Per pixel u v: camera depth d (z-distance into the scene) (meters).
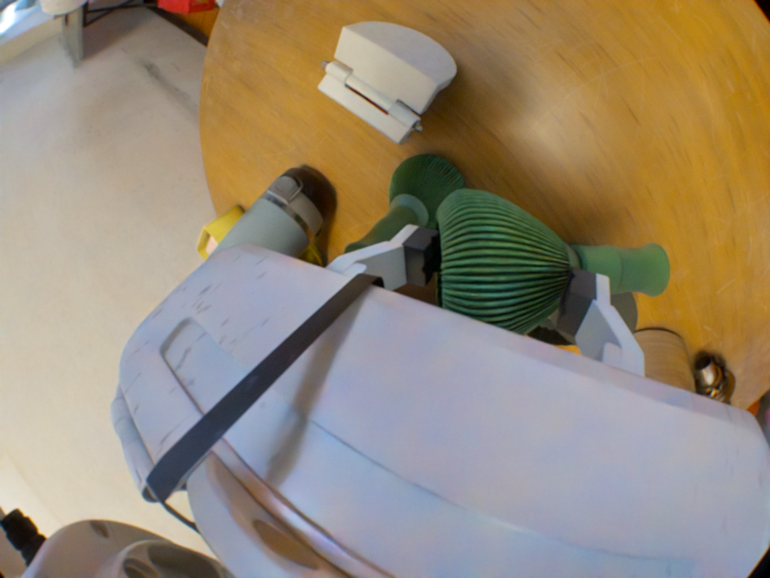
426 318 0.064
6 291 0.290
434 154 0.224
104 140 0.578
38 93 0.386
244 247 0.104
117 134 0.611
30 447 0.223
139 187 0.621
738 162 0.067
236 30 0.211
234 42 0.224
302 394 0.053
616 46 0.091
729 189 0.084
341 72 0.156
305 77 0.226
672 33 0.055
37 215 0.394
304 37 0.195
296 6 0.172
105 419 0.393
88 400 0.383
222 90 0.282
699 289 0.140
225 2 0.185
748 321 0.103
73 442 0.316
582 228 0.191
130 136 0.639
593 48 0.102
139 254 0.574
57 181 0.452
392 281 0.111
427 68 0.137
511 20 0.120
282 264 0.089
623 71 0.100
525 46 0.129
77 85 0.523
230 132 0.328
